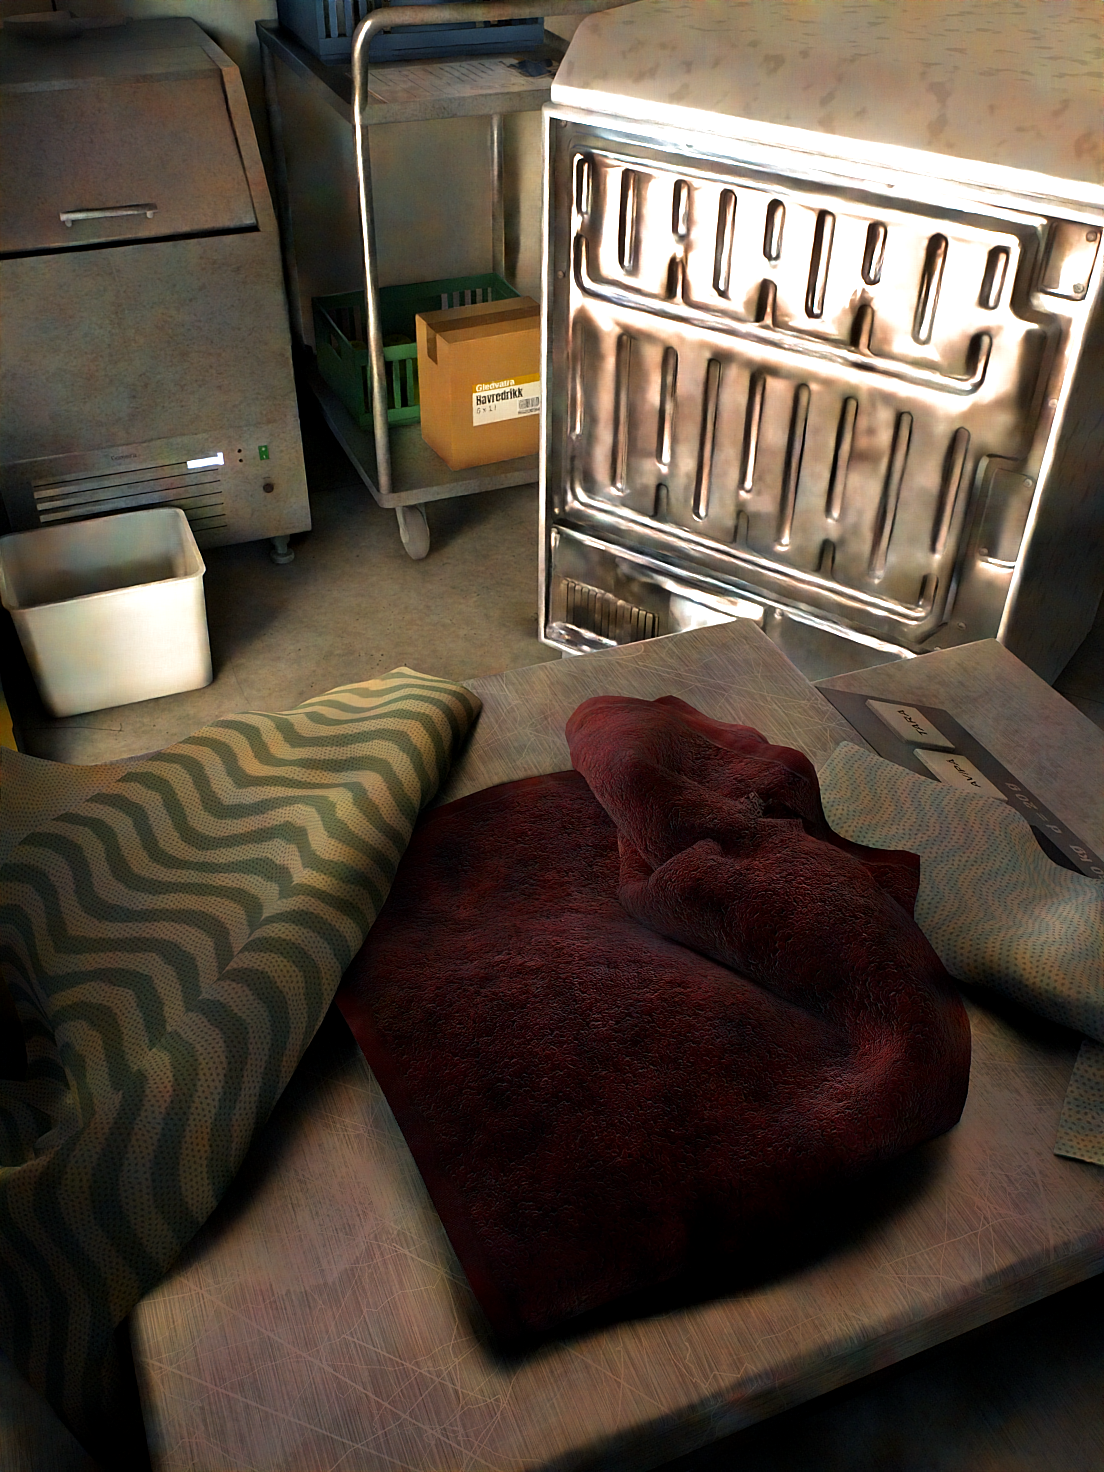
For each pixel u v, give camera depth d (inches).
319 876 17.38
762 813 17.80
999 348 61.51
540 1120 14.74
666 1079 15.01
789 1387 13.80
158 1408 13.26
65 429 85.65
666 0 71.19
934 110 58.98
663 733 19.17
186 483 90.83
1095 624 94.46
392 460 99.37
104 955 17.63
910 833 19.85
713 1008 15.73
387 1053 15.76
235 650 90.31
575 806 19.87
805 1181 14.14
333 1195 15.13
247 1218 14.89
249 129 83.35
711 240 67.13
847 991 15.47
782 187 63.64
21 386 83.06
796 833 17.15
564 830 19.42
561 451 80.57
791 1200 14.09
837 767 20.88
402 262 112.92
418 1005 16.10
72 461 87.04
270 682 87.54
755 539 74.88
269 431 91.04
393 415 102.47
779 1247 14.71
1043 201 57.02
